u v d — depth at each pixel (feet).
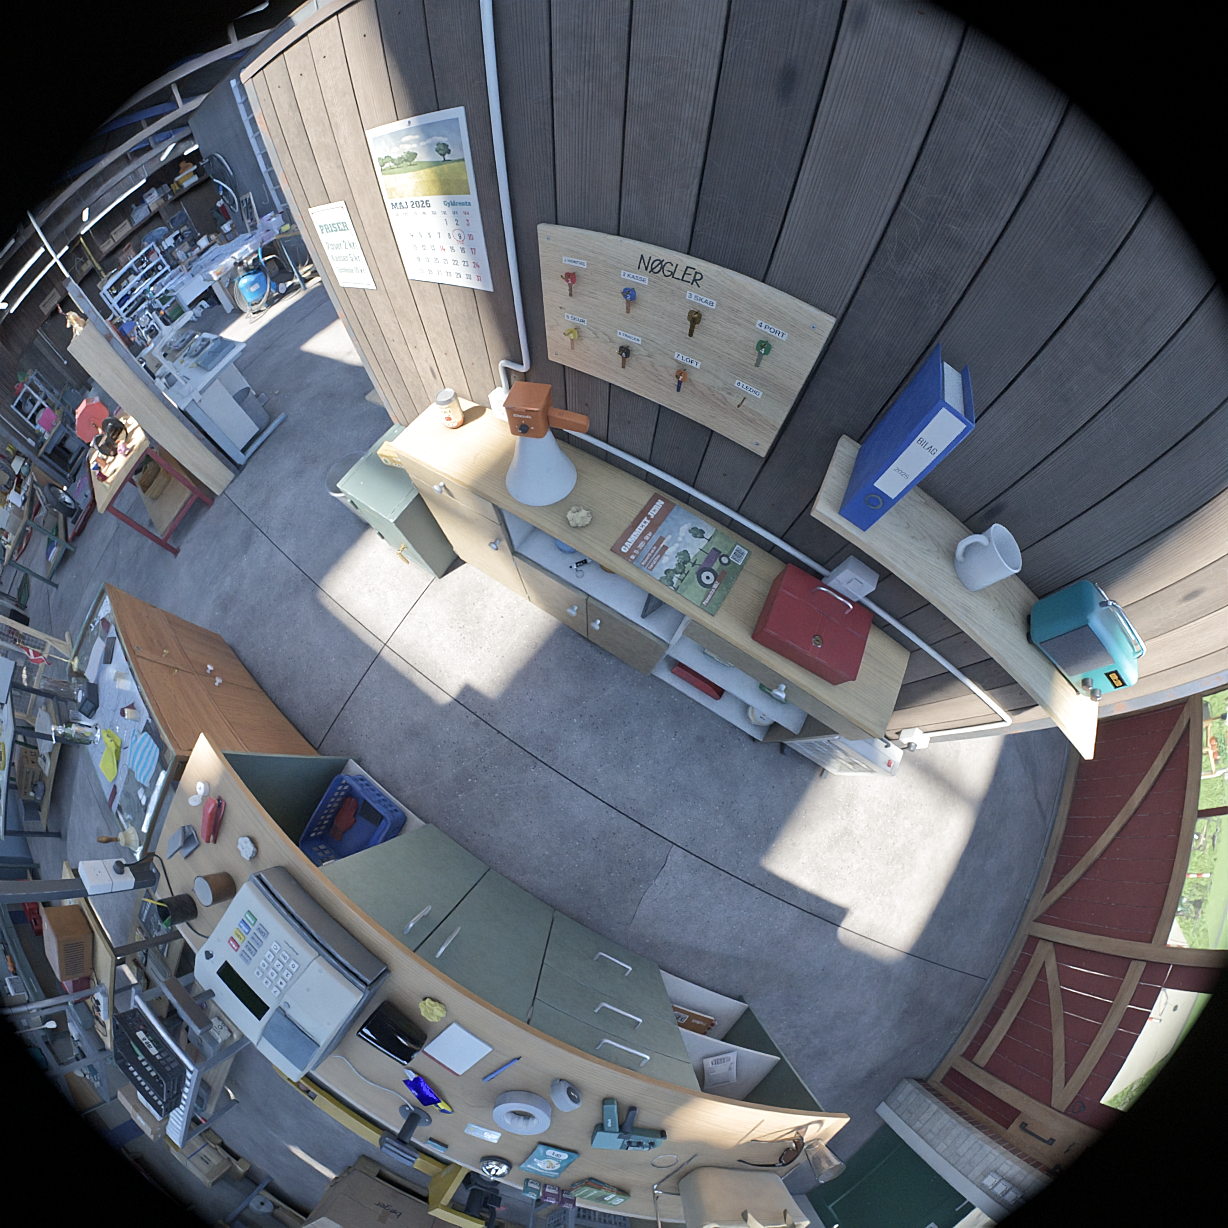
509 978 2.564
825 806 5.209
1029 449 1.098
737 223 1.155
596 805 5.211
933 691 3.121
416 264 2.138
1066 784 4.941
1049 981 2.526
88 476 6.736
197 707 3.242
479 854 4.955
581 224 1.487
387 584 6.071
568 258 1.683
